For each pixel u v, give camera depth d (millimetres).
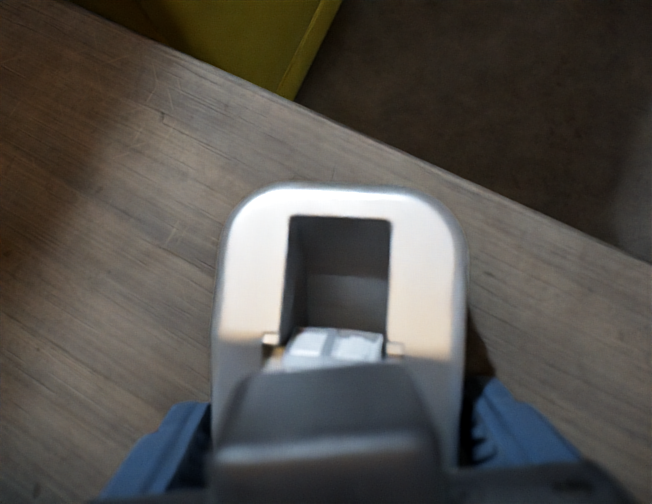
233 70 764
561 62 950
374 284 171
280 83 927
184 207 207
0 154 224
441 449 68
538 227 187
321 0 955
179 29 657
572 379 174
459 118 952
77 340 200
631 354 173
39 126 225
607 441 168
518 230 188
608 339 175
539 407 173
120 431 190
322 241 160
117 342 198
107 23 234
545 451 115
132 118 220
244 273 145
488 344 180
